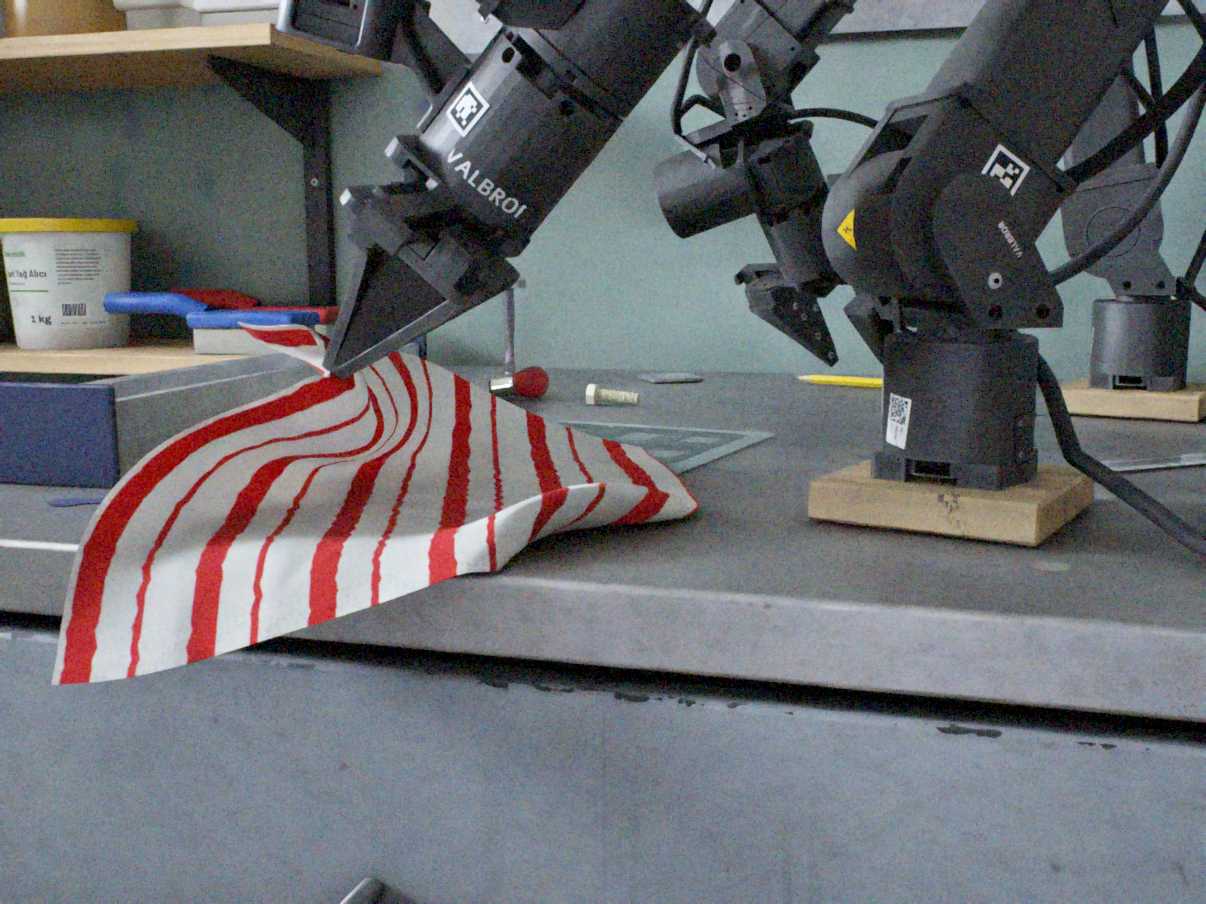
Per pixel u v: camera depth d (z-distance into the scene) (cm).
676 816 42.7
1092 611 38.7
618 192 119.7
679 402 92.5
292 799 47.1
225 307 125.7
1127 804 38.4
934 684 39.5
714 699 41.9
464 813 45.1
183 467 49.5
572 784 43.7
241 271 132.7
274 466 53.3
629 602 42.0
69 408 59.4
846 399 93.8
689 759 42.3
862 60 111.6
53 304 118.7
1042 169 47.5
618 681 43.7
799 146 89.9
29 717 50.1
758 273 101.9
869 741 40.4
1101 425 79.3
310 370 78.6
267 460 52.8
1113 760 38.3
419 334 49.5
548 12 43.3
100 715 49.1
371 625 45.0
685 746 42.2
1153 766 38.0
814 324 101.5
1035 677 38.6
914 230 46.7
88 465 59.6
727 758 41.9
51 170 137.5
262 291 132.3
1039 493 48.2
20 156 138.3
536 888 44.7
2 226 117.6
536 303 123.8
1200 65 40.7
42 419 59.8
